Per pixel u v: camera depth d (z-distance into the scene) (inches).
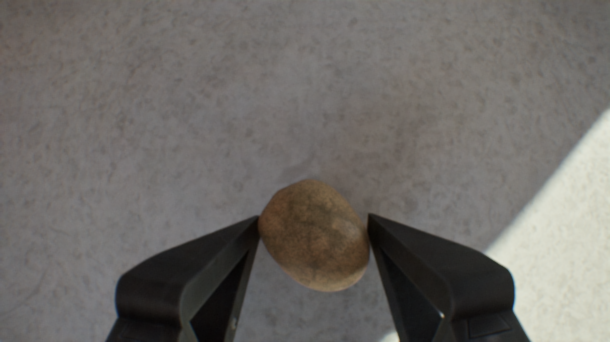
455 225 6.35
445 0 7.40
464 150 6.64
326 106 6.84
